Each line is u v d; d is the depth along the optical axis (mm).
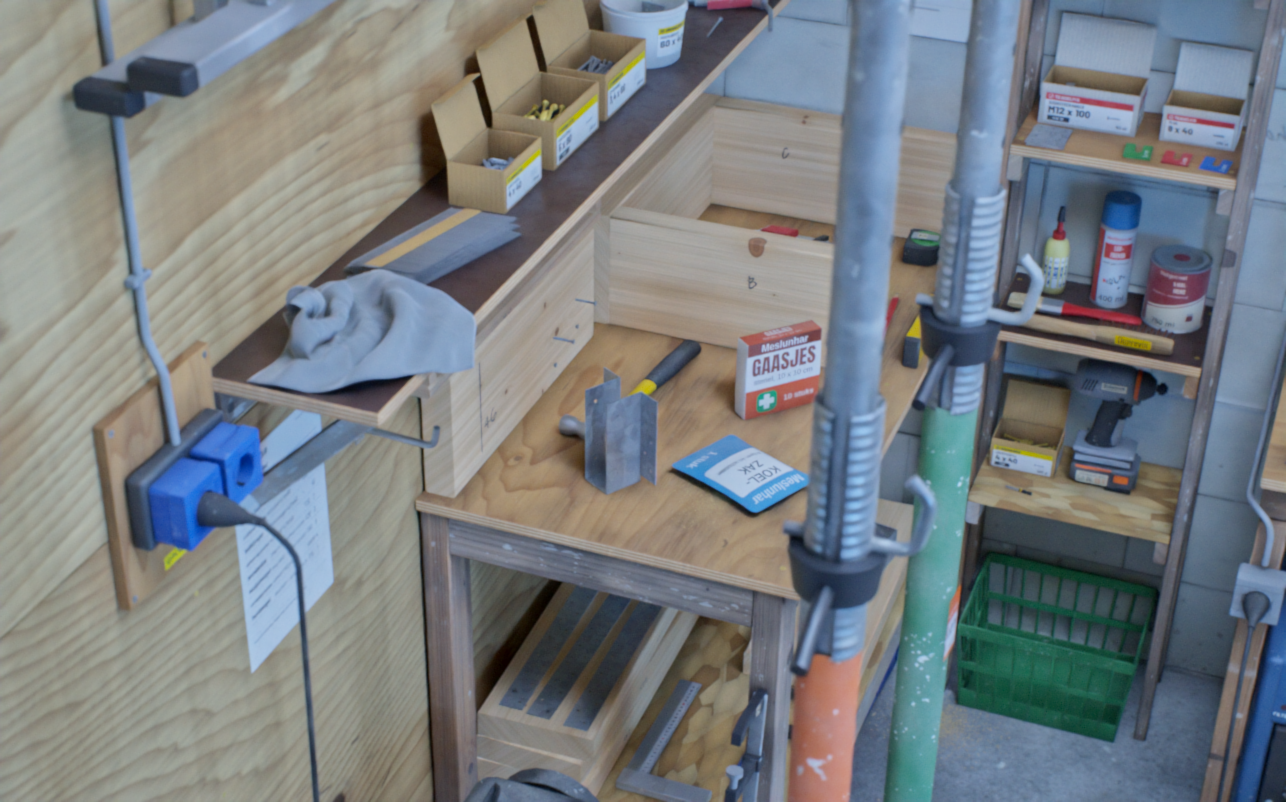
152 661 2260
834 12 3516
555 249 3061
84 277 1985
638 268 3232
